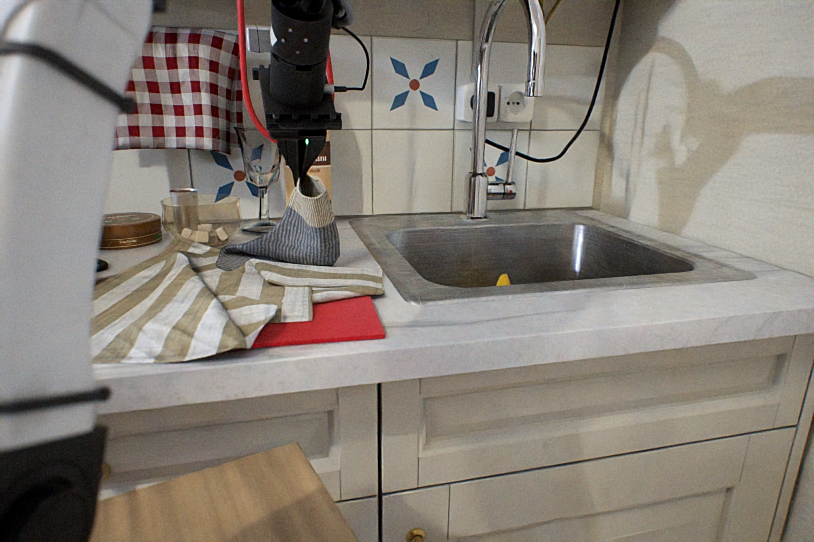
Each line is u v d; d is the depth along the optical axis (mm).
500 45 955
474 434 552
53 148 206
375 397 501
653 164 944
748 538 703
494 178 1025
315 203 601
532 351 481
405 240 884
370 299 546
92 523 226
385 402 505
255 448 486
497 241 927
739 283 628
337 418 498
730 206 791
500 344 470
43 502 190
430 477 544
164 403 409
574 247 953
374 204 980
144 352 427
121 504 373
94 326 479
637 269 813
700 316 525
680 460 629
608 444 593
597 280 624
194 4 823
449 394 523
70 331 217
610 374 567
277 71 535
